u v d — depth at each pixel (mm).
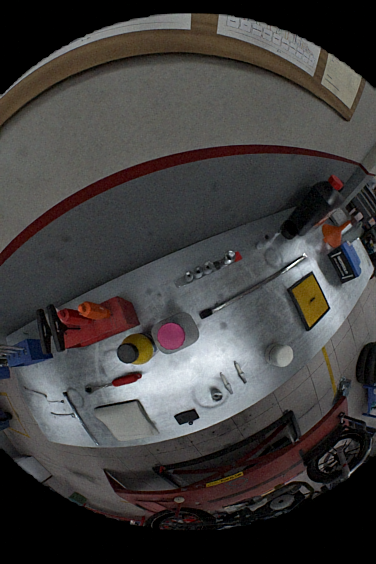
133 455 771
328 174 433
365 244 1432
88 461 593
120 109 105
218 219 454
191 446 870
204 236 515
